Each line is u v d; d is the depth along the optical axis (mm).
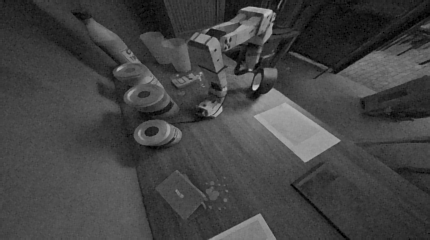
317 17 1577
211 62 158
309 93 1538
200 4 808
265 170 264
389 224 199
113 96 392
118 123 324
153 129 233
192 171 266
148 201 235
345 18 1382
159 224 215
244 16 163
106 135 258
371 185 243
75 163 171
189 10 809
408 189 237
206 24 941
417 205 223
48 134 163
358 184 244
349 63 1556
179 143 305
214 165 272
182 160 280
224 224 213
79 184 159
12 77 166
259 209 224
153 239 207
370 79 1677
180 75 474
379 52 2093
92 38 298
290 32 914
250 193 239
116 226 168
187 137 315
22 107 155
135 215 204
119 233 166
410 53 2053
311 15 1566
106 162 217
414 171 955
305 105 1422
